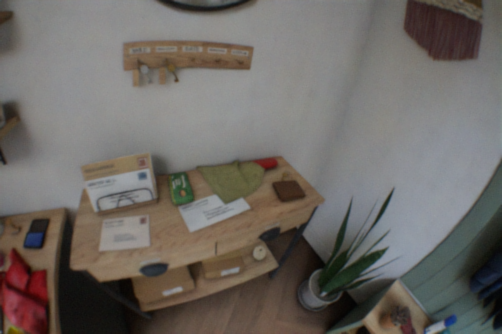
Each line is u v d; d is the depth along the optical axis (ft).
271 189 2.394
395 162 2.619
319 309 3.212
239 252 3.279
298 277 3.971
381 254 2.537
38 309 0.563
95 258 1.178
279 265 3.490
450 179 1.758
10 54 0.491
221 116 2.276
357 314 2.538
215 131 2.362
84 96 1.325
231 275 3.170
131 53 1.326
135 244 1.419
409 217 2.431
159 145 2.091
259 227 1.950
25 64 0.704
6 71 0.543
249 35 1.803
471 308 0.931
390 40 2.154
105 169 1.488
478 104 1.174
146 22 1.256
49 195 1.537
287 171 2.782
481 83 1.037
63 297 1.020
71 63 1.066
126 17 1.126
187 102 1.965
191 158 2.422
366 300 3.060
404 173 2.487
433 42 1.481
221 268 2.953
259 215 2.010
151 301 2.389
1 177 0.912
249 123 2.537
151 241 1.501
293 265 4.238
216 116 2.244
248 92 2.249
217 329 2.752
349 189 3.581
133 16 1.156
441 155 1.870
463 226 1.496
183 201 1.955
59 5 0.631
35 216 1.366
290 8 1.758
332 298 3.006
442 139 1.822
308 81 2.560
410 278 2.265
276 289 3.670
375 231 3.073
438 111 1.801
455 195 1.682
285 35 1.971
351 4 1.980
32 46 0.667
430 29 1.432
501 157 0.934
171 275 2.511
